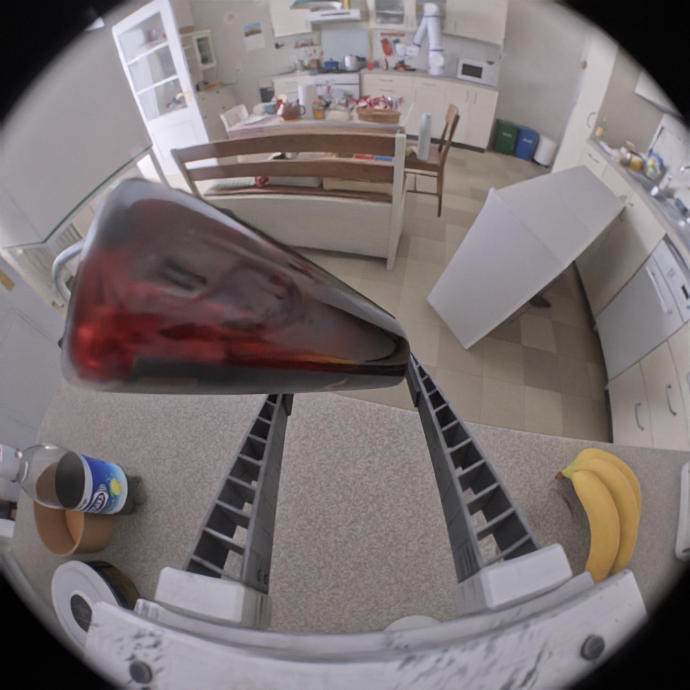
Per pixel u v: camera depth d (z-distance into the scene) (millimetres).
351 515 290
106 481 230
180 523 283
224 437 343
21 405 678
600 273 1275
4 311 570
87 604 156
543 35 1332
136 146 1153
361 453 328
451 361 1366
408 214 2002
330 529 283
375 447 330
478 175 2389
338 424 347
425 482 304
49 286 1750
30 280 1576
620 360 1039
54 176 739
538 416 1181
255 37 2177
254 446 103
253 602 52
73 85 553
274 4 1590
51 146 641
